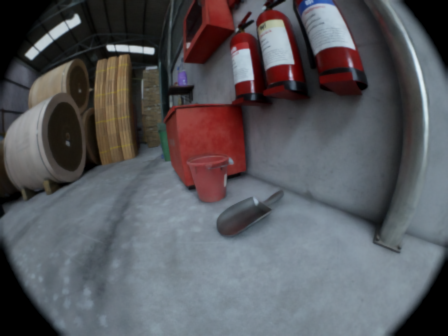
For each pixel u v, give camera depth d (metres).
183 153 0.670
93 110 1.835
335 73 0.214
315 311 0.118
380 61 0.152
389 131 0.208
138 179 1.018
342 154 0.381
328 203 0.455
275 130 0.649
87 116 1.588
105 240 0.329
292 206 0.503
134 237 0.375
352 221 0.322
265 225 0.423
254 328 0.120
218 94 1.059
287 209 0.490
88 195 0.699
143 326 0.100
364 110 0.272
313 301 0.143
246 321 0.138
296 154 0.570
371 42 0.142
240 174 0.944
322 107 0.410
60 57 1.954
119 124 2.056
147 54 6.242
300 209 0.472
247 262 0.289
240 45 0.480
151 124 4.129
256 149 0.808
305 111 0.480
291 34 0.311
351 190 0.361
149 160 1.852
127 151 2.220
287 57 0.335
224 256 0.316
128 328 0.081
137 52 5.788
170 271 0.263
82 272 0.163
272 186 0.708
